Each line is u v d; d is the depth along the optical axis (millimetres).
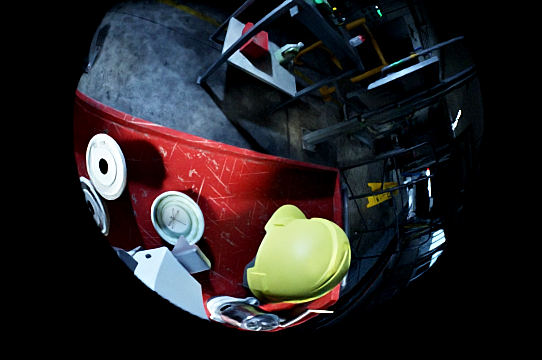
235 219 333
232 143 1295
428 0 2039
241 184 375
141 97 866
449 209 2409
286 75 1496
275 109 1649
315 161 1980
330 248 272
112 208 154
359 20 1687
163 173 262
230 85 1439
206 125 1182
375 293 2682
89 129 152
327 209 571
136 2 812
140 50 890
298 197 488
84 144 133
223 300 179
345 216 625
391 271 3181
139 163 232
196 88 1197
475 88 1574
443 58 3920
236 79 1506
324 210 557
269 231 339
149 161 248
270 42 1489
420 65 926
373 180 3401
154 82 956
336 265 243
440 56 3926
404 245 6814
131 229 169
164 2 1078
